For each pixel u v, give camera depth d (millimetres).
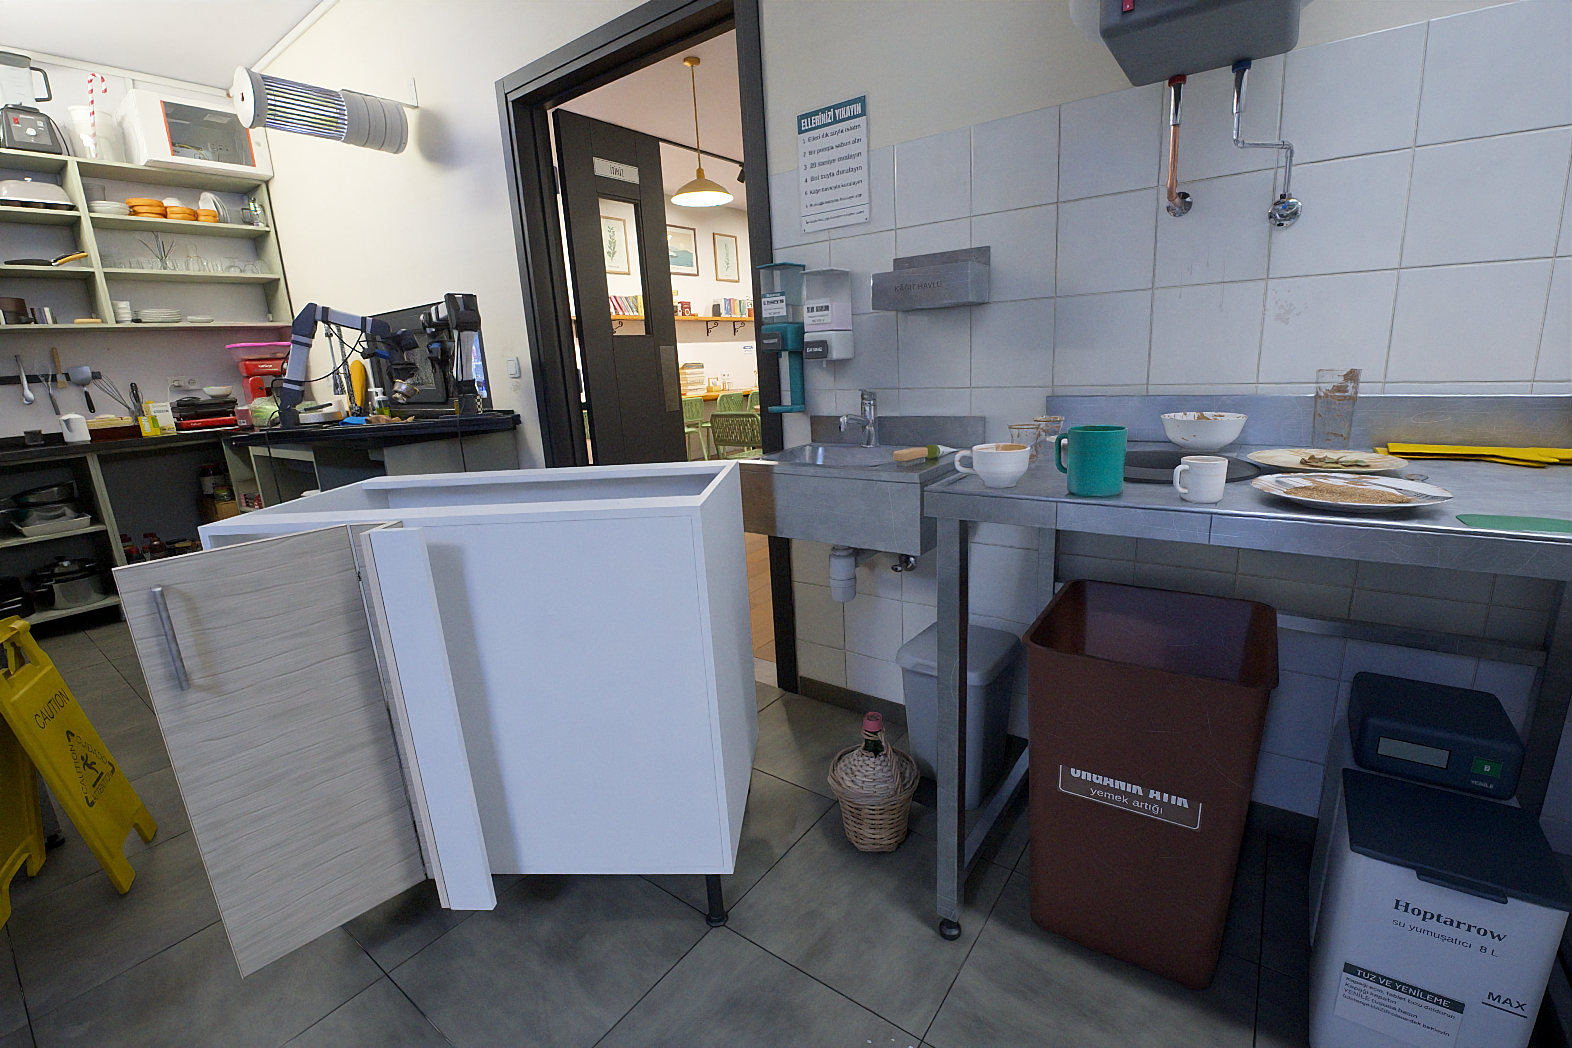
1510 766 974
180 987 1241
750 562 3746
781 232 1899
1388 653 1298
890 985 1190
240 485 3622
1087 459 959
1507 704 1207
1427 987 899
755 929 1326
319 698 1123
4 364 3295
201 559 986
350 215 3354
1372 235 1179
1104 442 944
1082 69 1385
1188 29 1007
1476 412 1134
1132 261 1411
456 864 1194
